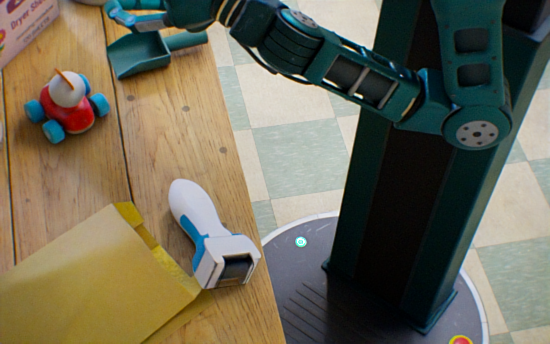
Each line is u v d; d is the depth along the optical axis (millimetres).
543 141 2477
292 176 2357
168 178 1223
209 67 1345
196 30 1172
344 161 2396
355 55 1136
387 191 1614
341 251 1841
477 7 1021
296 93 2525
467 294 1896
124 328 1051
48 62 1332
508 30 1214
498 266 2234
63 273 1059
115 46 1342
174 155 1247
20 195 1193
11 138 1247
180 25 1140
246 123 2452
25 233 1160
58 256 1082
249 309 1115
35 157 1231
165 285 1081
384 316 1854
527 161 2432
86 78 1319
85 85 1278
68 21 1383
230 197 1211
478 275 2216
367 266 1816
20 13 1299
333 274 1898
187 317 1102
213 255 1077
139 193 1206
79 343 1030
